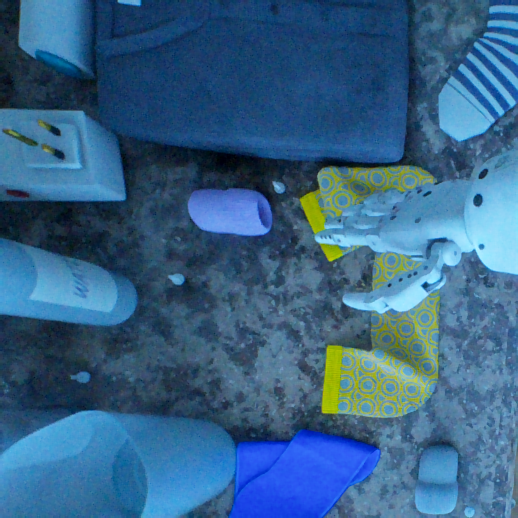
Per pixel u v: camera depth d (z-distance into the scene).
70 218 0.579
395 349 0.563
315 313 0.574
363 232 0.405
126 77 0.537
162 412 0.571
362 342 0.573
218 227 0.548
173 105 0.537
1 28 0.585
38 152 0.528
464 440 0.568
